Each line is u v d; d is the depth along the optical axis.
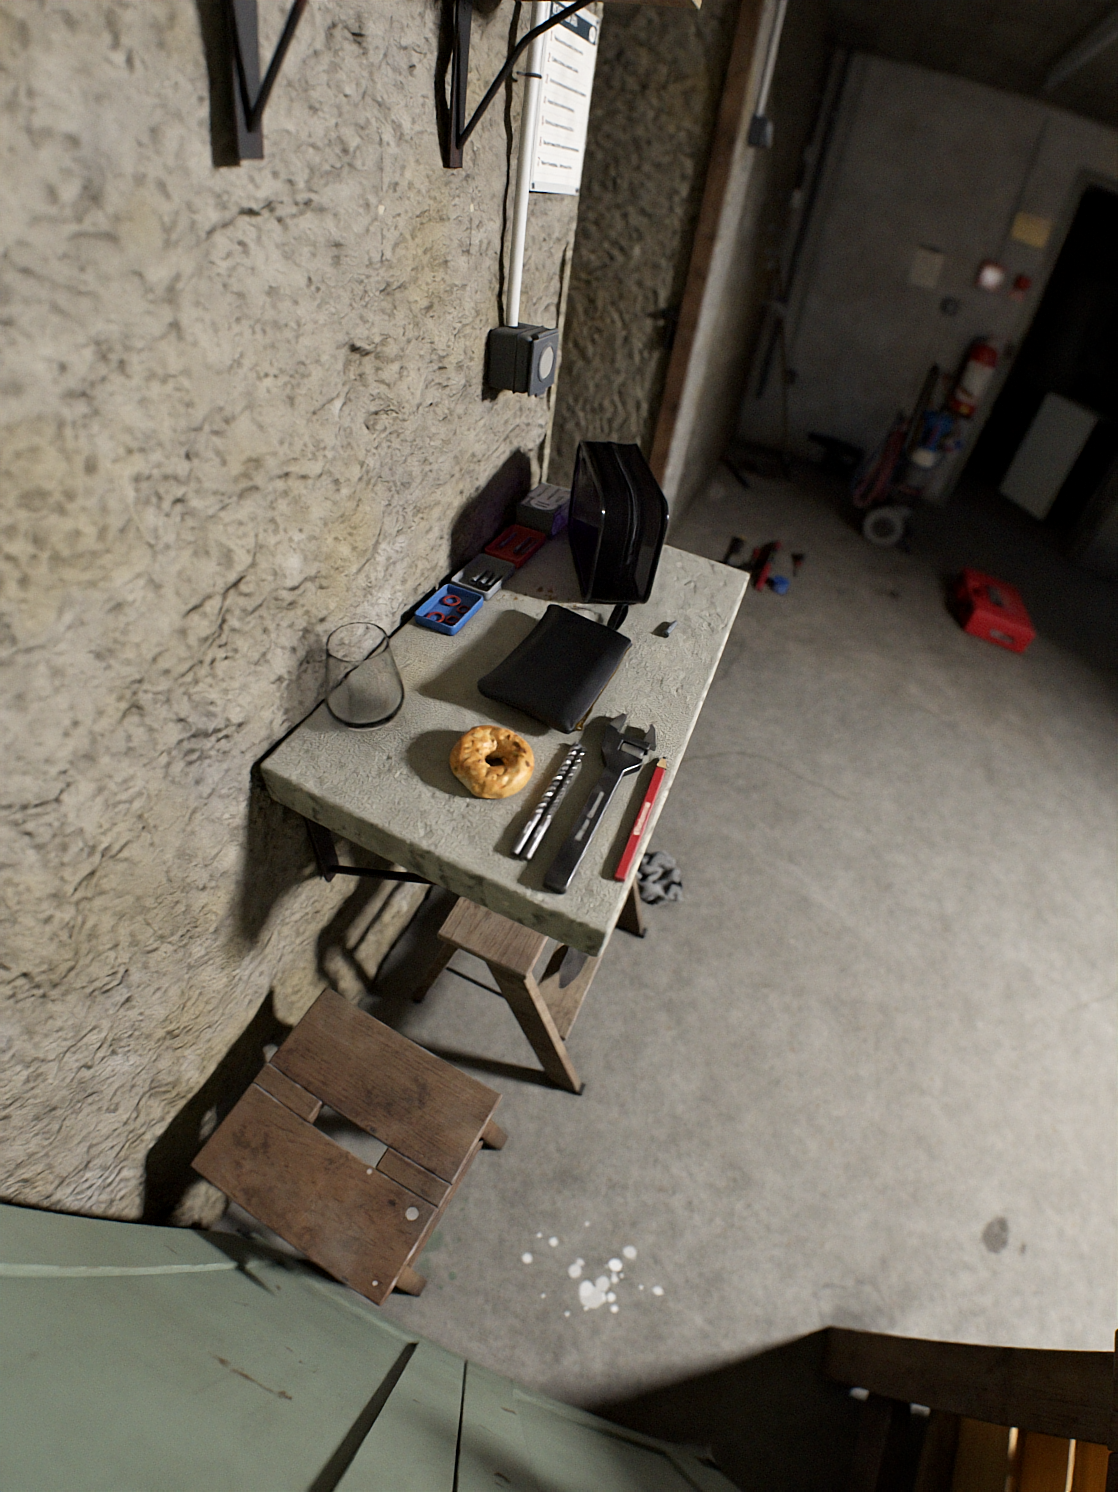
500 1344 0.786
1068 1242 0.904
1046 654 2.495
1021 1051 1.214
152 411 0.374
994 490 4.091
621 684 0.769
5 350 0.267
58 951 0.419
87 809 0.426
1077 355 5.087
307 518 0.568
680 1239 0.932
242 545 0.499
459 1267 0.868
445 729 0.682
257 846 0.666
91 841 0.437
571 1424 0.604
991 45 1.668
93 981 0.478
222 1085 0.746
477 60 0.482
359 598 0.697
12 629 0.329
